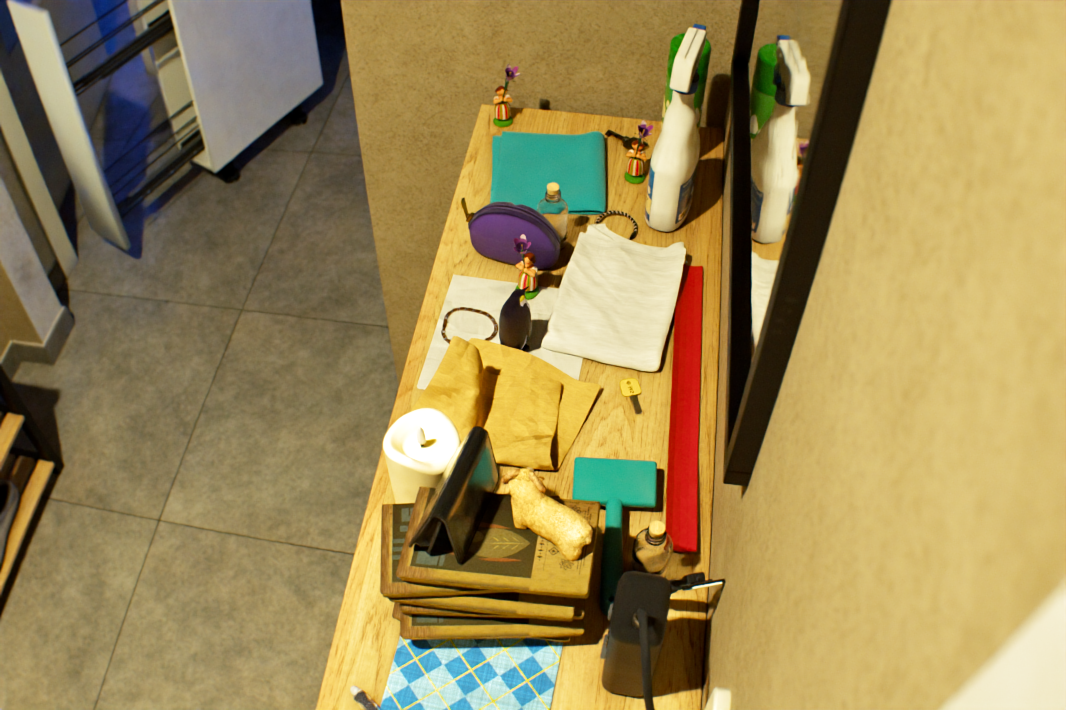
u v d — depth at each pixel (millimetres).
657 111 1530
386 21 1454
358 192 2699
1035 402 264
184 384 2264
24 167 2185
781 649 588
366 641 967
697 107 1357
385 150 1654
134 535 2002
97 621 1867
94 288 2449
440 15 1437
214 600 1920
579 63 1478
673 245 1321
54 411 2195
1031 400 267
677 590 938
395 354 2079
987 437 299
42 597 1890
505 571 903
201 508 2056
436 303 1257
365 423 2217
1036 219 276
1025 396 272
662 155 1263
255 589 1943
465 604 922
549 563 908
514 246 1266
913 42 432
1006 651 224
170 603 1908
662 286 1268
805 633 528
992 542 282
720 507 1016
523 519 922
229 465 2129
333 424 2212
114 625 1865
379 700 928
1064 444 241
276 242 2570
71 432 2161
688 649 974
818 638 495
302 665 1844
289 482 2110
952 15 372
